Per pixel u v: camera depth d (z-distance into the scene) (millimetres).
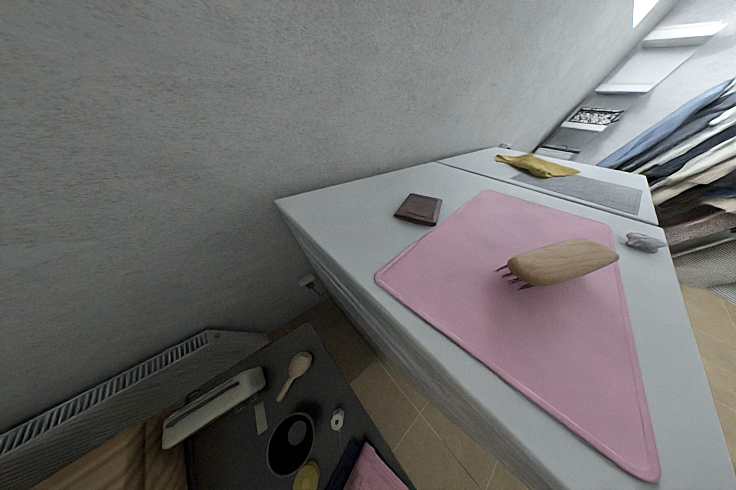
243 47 210
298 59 247
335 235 268
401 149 530
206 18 182
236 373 441
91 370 433
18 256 224
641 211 396
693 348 166
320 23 234
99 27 154
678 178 1170
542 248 212
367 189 405
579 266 188
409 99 412
